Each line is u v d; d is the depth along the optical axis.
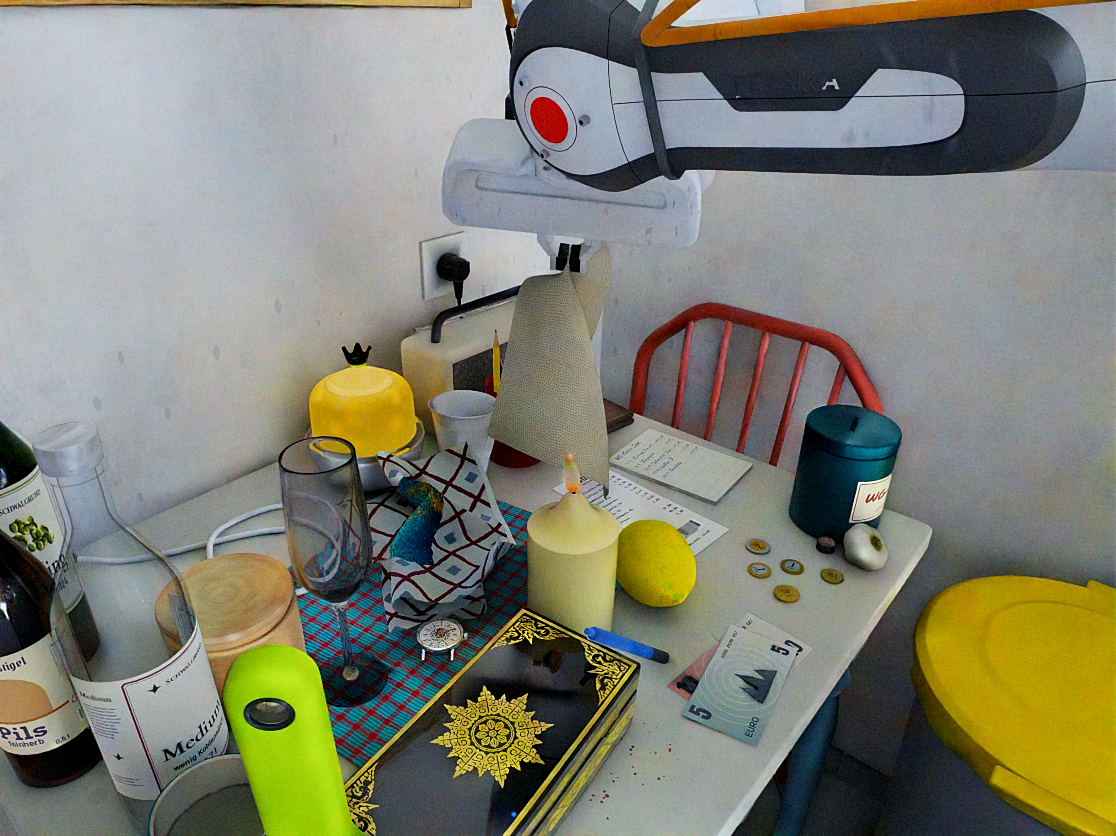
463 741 0.500
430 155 0.982
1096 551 0.989
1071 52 0.250
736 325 1.229
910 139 0.289
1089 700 0.779
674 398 1.361
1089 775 0.707
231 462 0.900
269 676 0.246
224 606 0.562
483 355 0.957
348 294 0.954
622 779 0.555
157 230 0.749
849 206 1.047
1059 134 0.267
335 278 0.931
